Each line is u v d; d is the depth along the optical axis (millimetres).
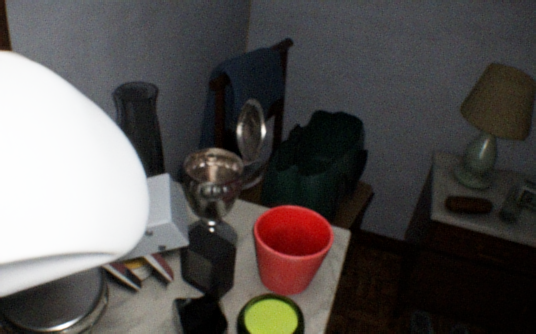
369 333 1638
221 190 630
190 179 635
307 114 1751
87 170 155
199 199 641
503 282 1401
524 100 1236
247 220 785
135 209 199
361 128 1465
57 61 709
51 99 148
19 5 586
